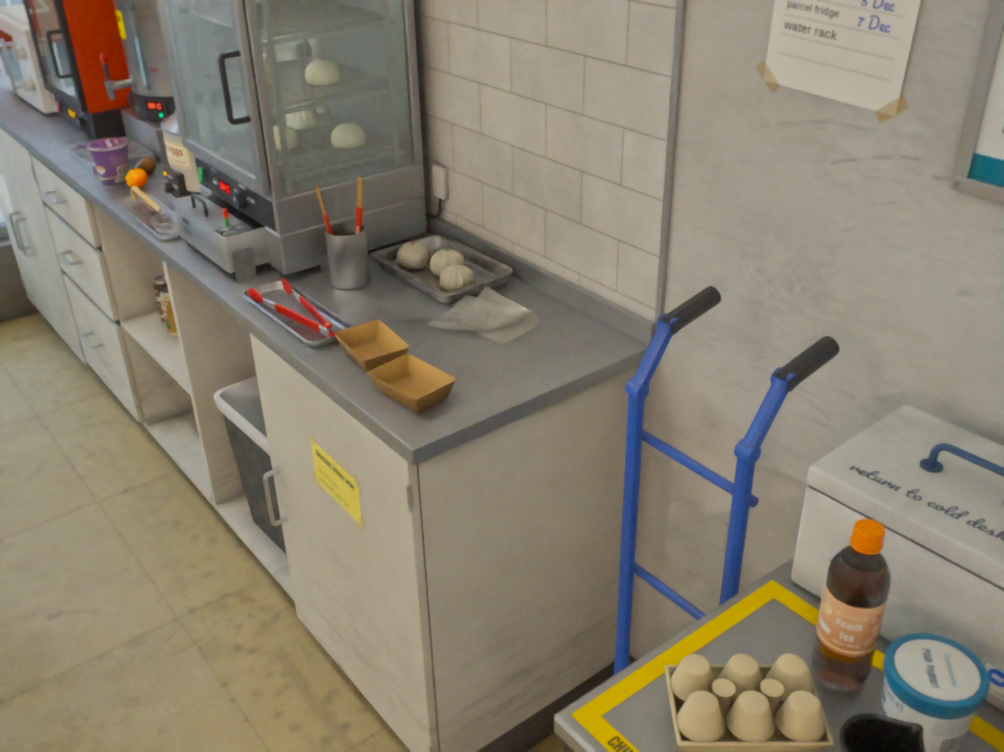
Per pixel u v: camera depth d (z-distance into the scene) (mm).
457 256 2005
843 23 1259
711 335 1635
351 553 1845
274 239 1985
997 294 1216
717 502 1760
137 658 2309
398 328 1825
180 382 2494
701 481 1776
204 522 2741
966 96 1167
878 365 1390
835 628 1045
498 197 1980
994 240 1197
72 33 2701
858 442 1197
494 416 1565
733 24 1397
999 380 1251
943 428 1219
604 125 1666
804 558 1214
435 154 2114
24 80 3071
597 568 1955
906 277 1309
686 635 1172
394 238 2136
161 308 2725
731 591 1435
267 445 2178
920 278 1293
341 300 1933
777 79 1366
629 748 1033
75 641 2360
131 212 2365
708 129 1496
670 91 1521
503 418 1580
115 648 2339
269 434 2002
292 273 2048
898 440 1199
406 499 1563
